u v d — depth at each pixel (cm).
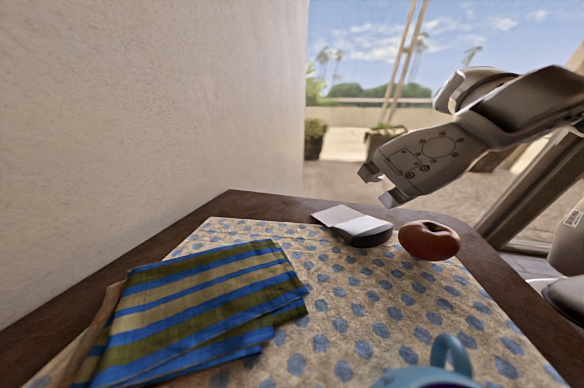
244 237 29.2
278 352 15.5
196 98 33.1
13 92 15.4
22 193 16.8
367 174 25.3
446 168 17.1
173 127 29.8
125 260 24.9
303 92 97.0
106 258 24.1
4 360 15.0
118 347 14.1
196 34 30.8
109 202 23.3
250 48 45.8
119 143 23.2
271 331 16.4
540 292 30.2
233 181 49.2
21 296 17.8
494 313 18.8
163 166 29.4
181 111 30.7
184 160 33.0
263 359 15.0
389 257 25.8
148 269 20.3
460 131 16.4
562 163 91.8
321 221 33.1
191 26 29.6
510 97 13.9
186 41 29.3
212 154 39.6
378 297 20.2
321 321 17.8
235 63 41.4
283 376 14.1
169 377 13.1
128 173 24.8
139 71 23.9
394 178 20.3
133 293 18.2
